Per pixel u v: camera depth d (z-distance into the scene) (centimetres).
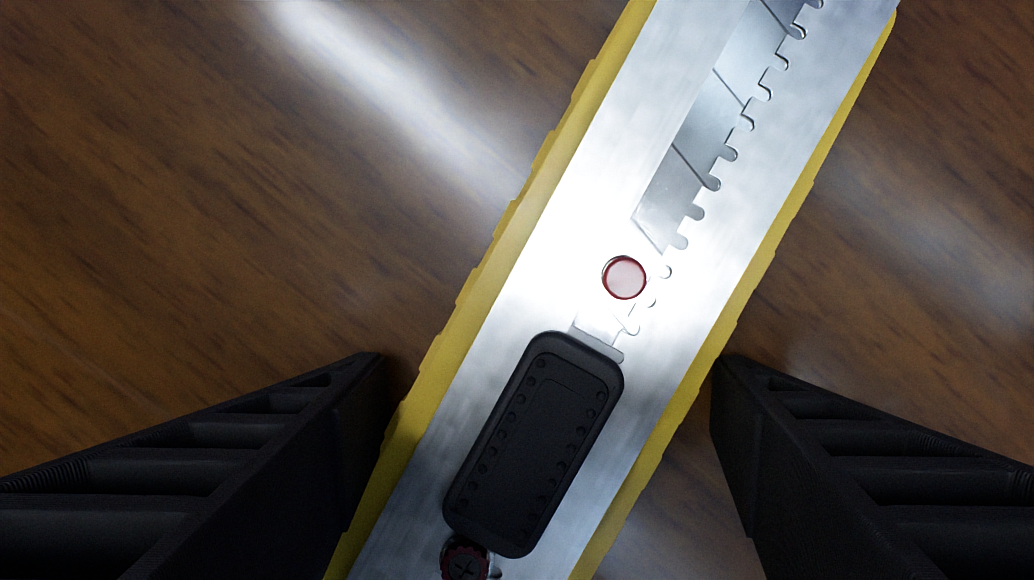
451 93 13.0
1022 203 12.9
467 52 12.9
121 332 13.6
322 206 13.2
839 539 7.2
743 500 10.5
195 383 13.6
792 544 8.6
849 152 12.9
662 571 13.7
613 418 11.3
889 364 13.2
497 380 11.2
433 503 11.5
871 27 10.6
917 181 12.9
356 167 13.1
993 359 13.2
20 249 13.5
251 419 9.3
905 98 12.7
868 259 13.0
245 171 13.2
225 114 13.1
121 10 13.0
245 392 13.6
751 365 11.9
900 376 13.2
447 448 11.4
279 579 8.2
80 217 13.4
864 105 12.8
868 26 10.6
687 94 10.7
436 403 11.8
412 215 13.2
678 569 13.7
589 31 12.8
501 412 10.9
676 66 10.7
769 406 9.8
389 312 13.4
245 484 7.4
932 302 13.1
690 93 10.7
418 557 11.6
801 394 10.4
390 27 12.9
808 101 10.7
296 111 13.1
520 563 11.5
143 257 13.4
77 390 13.7
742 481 10.6
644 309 11.1
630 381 11.2
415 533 11.5
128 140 13.2
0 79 13.2
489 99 12.9
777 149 10.8
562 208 10.9
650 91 10.7
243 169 13.2
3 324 13.6
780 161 10.8
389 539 11.6
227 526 6.9
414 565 11.6
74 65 13.1
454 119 13.0
